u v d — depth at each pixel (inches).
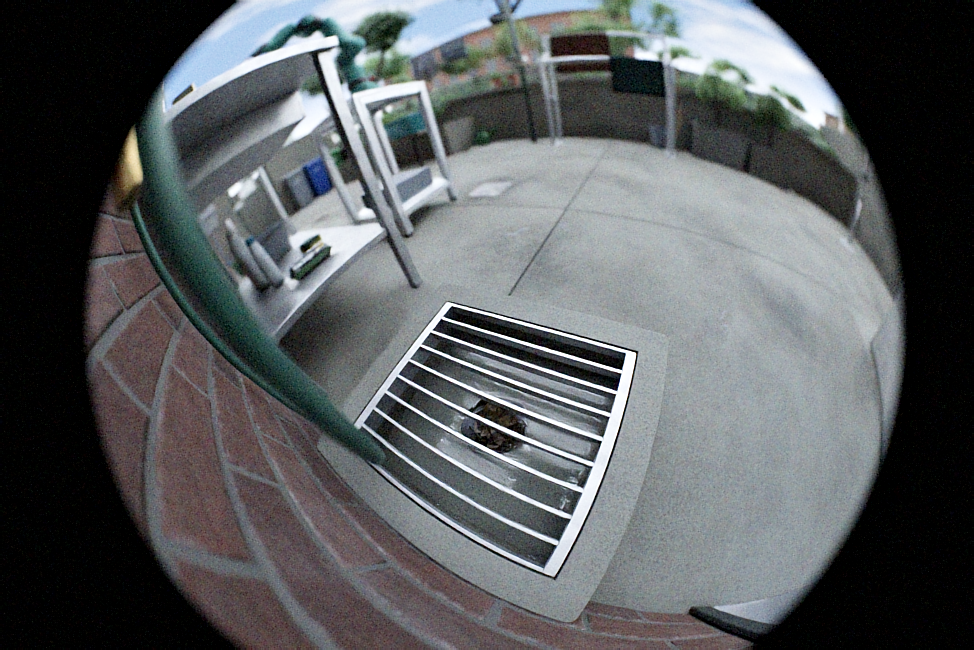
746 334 17.40
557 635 4.16
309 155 155.01
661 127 64.68
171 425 2.32
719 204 35.68
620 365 15.55
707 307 20.88
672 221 32.84
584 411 12.59
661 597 6.79
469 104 103.60
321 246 23.50
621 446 10.47
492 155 86.13
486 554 8.31
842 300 12.11
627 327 14.99
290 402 3.48
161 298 4.78
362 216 46.75
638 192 41.86
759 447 10.73
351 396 15.71
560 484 10.05
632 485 9.06
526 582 7.08
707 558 7.36
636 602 7.24
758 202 35.76
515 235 36.69
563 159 65.58
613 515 8.39
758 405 12.86
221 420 5.53
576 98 80.42
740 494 9.32
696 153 62.32
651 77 43.95
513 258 32.61
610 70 54.61
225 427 5.47
